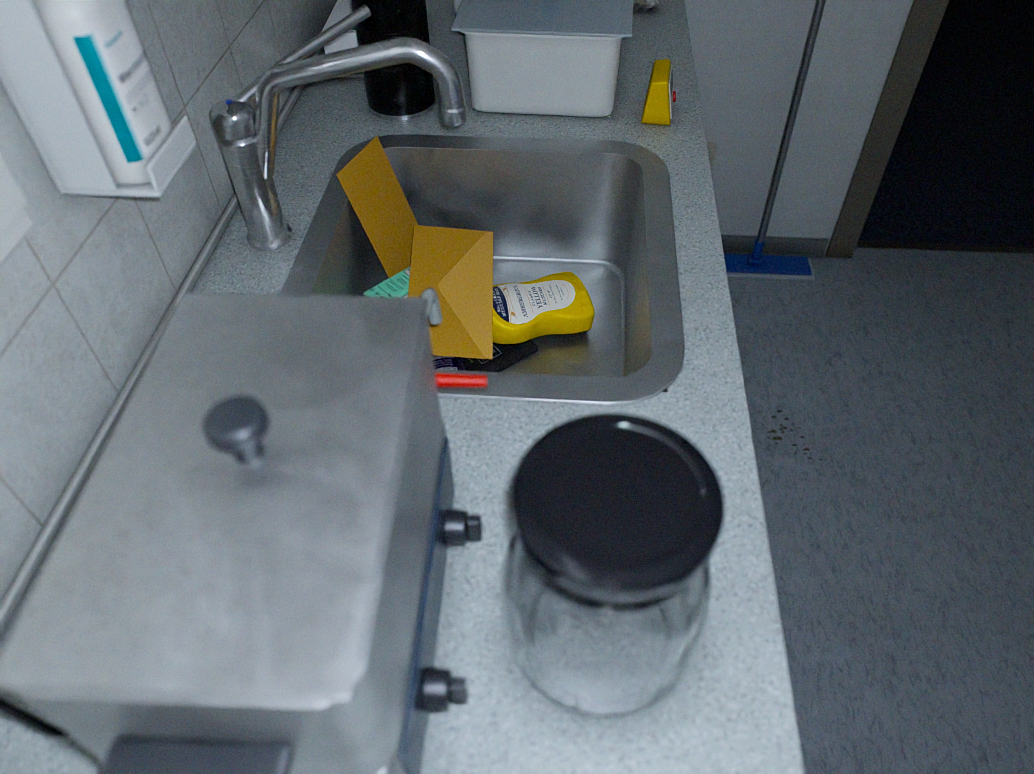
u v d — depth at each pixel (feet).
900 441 6.074
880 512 5.639
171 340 1.616
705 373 2.559
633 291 3.368
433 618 1.787
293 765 1.332
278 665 1.147
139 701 1.134
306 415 1.473
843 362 6.657
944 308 7.099
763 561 2.090
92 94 1.942
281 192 3.299
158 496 1.352
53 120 1.980
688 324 2.718
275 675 1.137
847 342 6.819
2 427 1.979
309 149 3.529
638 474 1.532
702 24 6.109
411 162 3.569
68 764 1.766
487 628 1.972
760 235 7.204
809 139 6.752
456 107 2.581
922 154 8.843
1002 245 7.708
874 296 7.222
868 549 5.436
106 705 1.153
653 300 2.790
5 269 1.962
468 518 1.922
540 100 3.638
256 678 1.134
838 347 6.779
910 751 4.536
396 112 3.665
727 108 6.603
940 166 8.673
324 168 3.421
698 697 1.849
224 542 1.289
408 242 3.613
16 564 2.055
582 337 3.516
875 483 5.810
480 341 3.194
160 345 1.606
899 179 8.511
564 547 1.421
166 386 1.528
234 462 1.400
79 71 1.898
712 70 6.372
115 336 2.449
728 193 7.211
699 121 3.650
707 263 2.942
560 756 1.763
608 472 1.536
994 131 9.158
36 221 2.066
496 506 2.219
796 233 7.477
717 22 6.088
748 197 7.226
